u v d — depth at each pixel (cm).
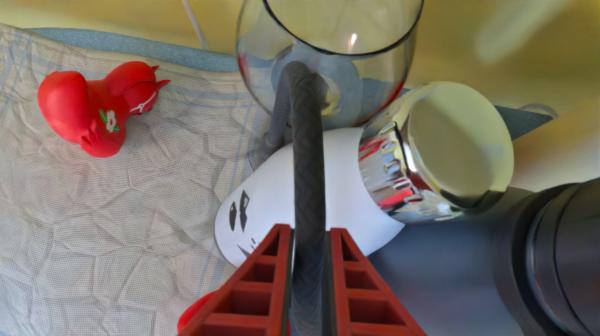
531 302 11.0
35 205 35.5
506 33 36.2
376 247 17.3
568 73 40.3
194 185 36.5
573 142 25.4
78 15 46.7
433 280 15.1
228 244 27.8
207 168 37.0
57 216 35.3
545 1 31.8
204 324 7.0
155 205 35.9
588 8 31.7
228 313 8.0
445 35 38.1
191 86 38.8
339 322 7.2
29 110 37.6
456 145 11.7
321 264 9.7
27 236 34.8
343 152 15.3
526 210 11.6
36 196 35.6
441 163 11.3
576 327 9.5
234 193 27.1
